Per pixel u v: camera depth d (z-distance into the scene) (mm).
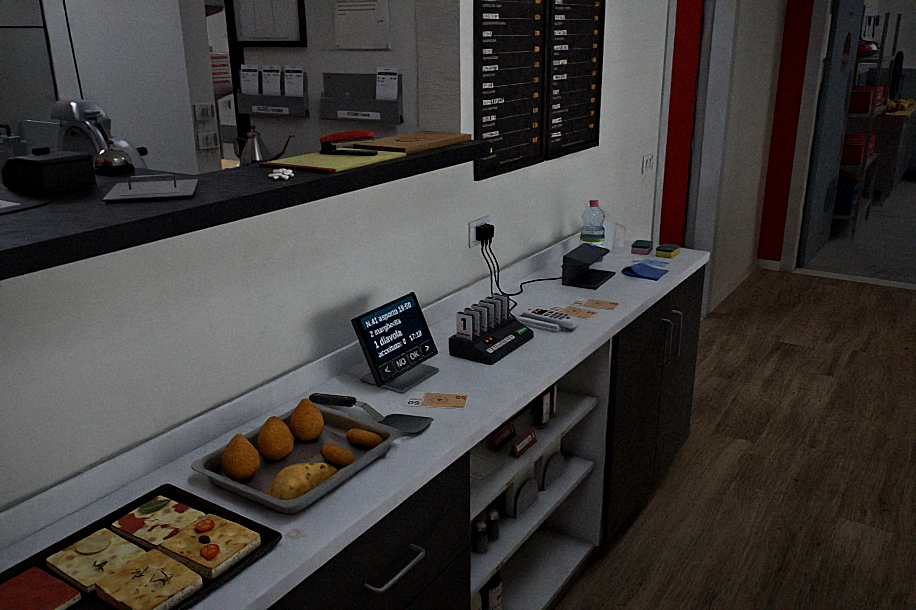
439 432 1674
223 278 1642
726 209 4951
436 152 2039
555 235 2941
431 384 1902
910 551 2718
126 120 4112
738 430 3551
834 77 5642
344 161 1861
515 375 1947
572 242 3001
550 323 2227
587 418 2456
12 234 1244
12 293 1278
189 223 1423
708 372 4153
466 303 2421
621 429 2502
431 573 1635
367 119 2433
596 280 2643
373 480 1497
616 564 2670
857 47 6209
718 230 4876
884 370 4154
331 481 1422
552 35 2619
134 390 1505
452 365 2009
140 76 3953
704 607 2466
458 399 1820
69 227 1285
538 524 2192
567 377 2454
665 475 3199
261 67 2649
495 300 2137
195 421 1604
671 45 3589
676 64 4545
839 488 3095
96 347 1422
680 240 4830
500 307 2135
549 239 2904
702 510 2964
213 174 1755
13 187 1597
